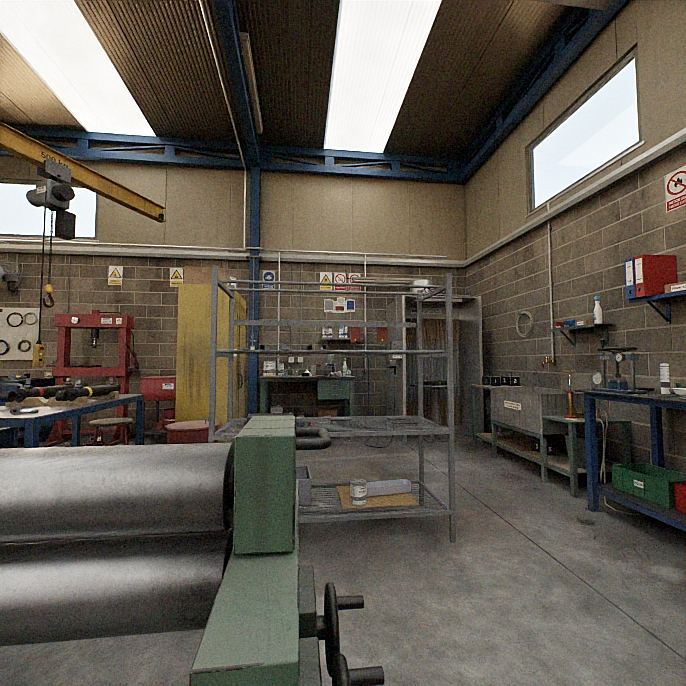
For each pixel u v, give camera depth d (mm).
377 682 538
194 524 430
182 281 5658
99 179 4106
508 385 4464
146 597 412
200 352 3120
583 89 3715
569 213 3857
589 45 3642
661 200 2877
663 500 2324
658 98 2937
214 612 323
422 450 2821
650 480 2406
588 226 3602
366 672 543
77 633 407
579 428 3404
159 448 461
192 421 2873
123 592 411
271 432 433
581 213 3693
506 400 3922
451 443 2264
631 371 2527
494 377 4420
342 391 5196
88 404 2170
